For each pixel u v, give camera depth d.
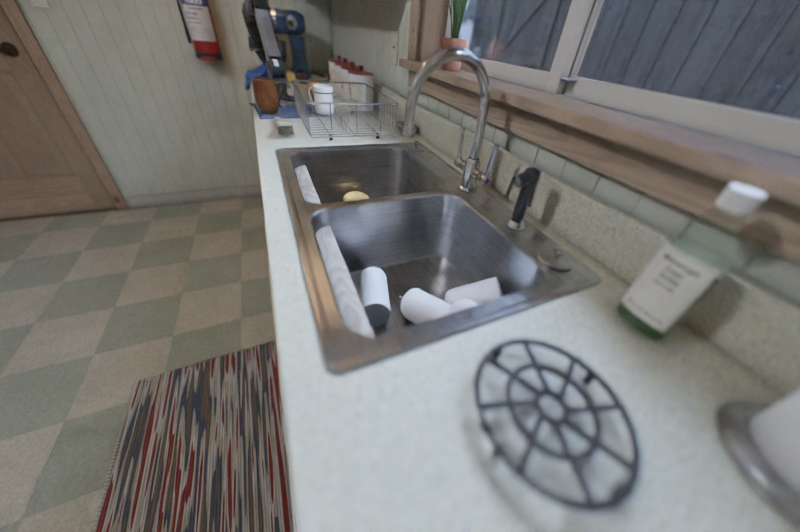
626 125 0.476
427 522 0.248
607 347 0.415
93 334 1.382
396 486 0.265
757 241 0.381
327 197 1.016
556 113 0.569
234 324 1.502
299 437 0.289
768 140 0.445
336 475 0.268
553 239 0.636
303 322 0.399
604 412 0.339
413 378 0.350
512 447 0.300
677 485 0.288
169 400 1.179
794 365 0.369
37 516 0.890
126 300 1.555
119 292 1.593
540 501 0.267
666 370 0.394
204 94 2.050
